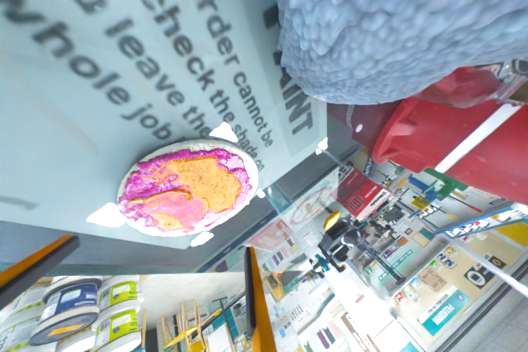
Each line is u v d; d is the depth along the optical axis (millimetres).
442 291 4462
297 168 195
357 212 396
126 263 138
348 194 426
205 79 84
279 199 221
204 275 2708
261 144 135
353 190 428
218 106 96
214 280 3124
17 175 68
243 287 4893
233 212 150
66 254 55
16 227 80
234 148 103
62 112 64
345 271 2984
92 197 90
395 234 5287
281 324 5175
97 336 939
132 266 143
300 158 183
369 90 67
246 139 123
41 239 90
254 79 98
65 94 62
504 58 54
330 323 4829
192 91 84
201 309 3909
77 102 65
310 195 274
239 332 4980
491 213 1757
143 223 103
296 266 788
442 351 3935
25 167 68
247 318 51
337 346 4539
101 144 77
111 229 109
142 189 83
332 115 165
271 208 225
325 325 4841
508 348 3349
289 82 112
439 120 209
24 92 57
